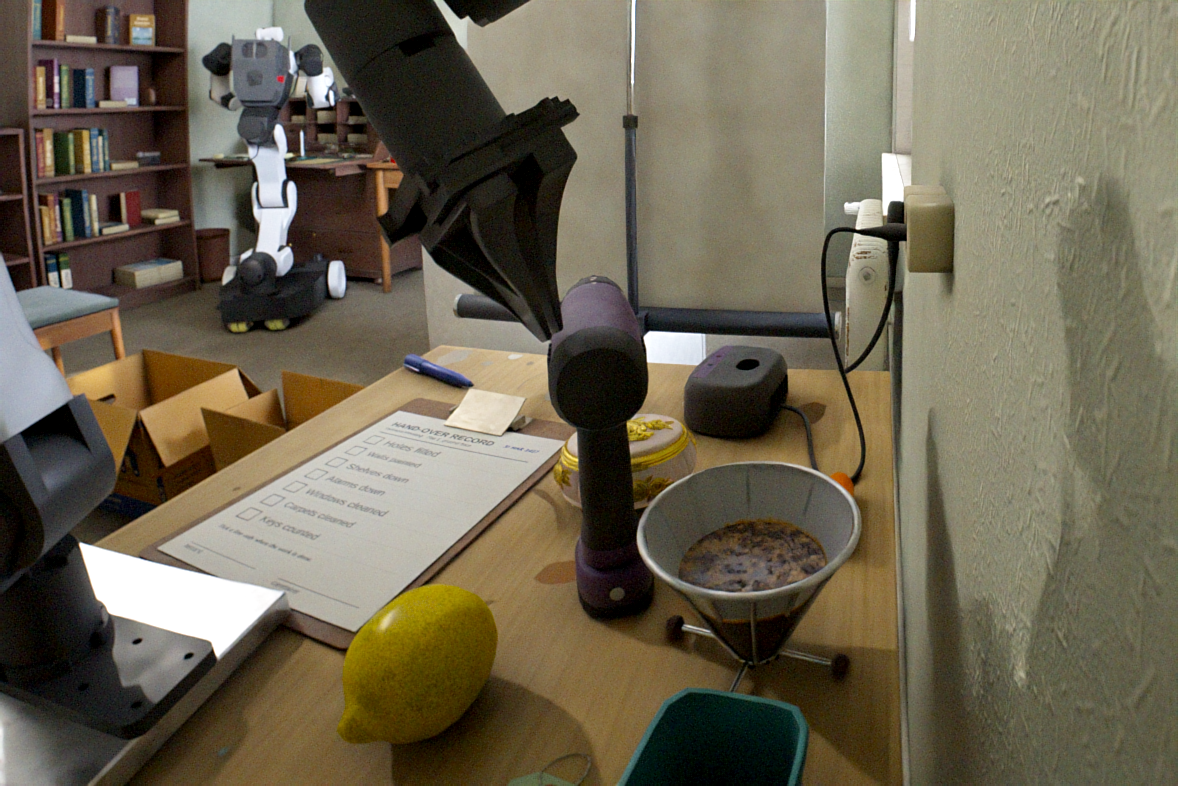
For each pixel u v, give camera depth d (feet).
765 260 5.080
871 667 1.149
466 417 1.984
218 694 0.829
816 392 2.427
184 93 9.363
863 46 12.188
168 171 9.430
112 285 8.384
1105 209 0.621
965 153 1.680
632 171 4.876
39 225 6.740
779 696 1.069
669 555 1.138
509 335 6.380
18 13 6.549
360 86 0.885
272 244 8.936
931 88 2.863
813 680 1.112
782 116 5.027
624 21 4.997
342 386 4.887
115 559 0.994
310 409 4.909
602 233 5.076
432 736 0.843
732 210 5.063
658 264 5.086
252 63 8.472
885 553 1.510
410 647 0.860
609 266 5.089
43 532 0.663
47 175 6.987
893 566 1.462
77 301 4.784
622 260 5.086
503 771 0.838
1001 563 1.024
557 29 5.002
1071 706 0.603
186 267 9.511
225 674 0.856
